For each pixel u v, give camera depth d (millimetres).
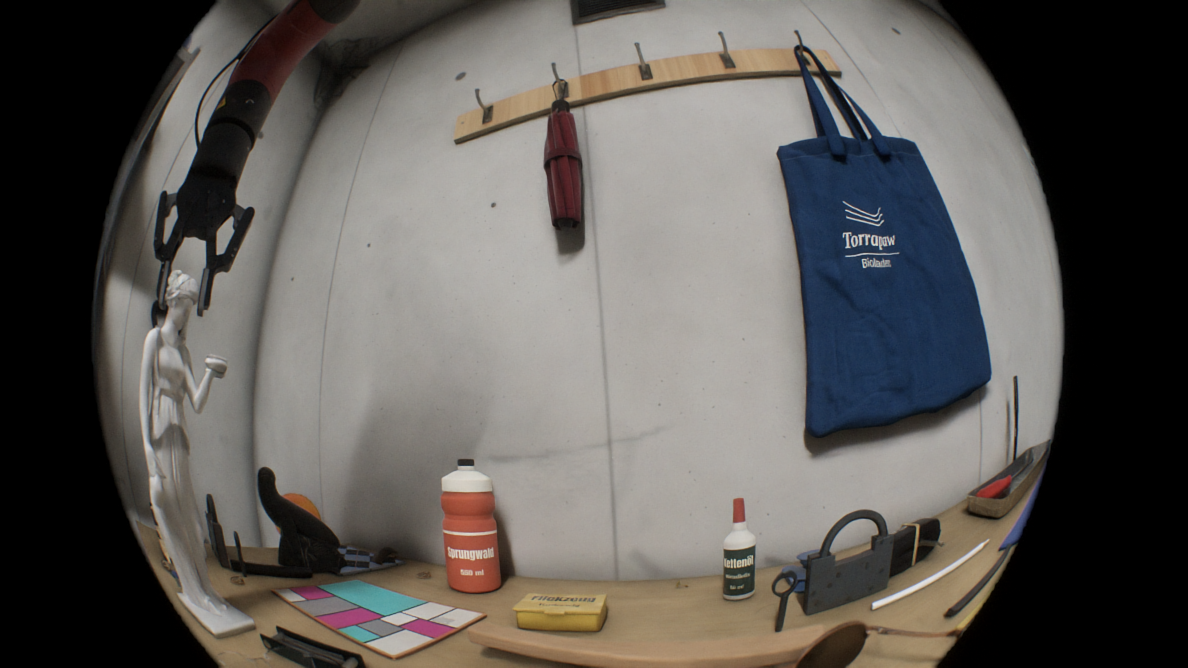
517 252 709
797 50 610
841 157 519
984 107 424
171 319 200
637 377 592
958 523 284
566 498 578
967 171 460
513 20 946
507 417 638
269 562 396
